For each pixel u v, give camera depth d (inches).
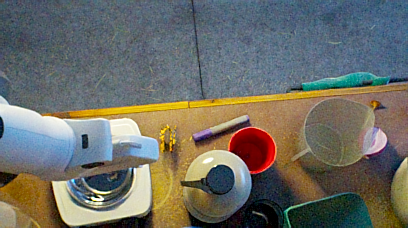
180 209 60.12
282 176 61.86
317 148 62.74
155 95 97.71
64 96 95.92
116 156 38.50
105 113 60.64
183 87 98.47
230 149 58.16
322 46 102.42
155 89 97.86
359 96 64.15
